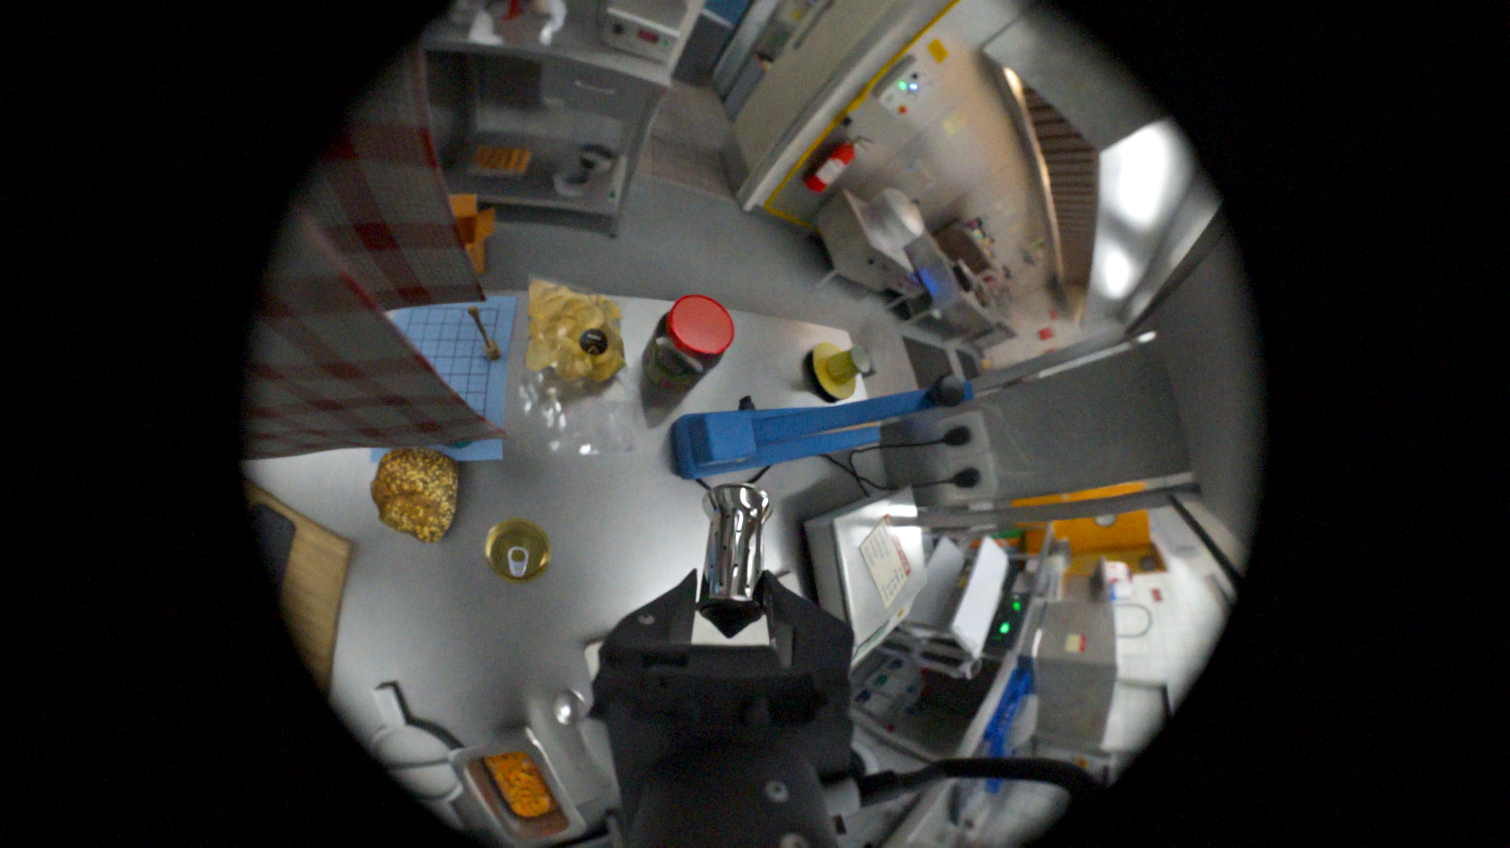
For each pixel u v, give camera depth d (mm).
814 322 2165
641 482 381
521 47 406
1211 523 1086
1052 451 381
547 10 415
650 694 62
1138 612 1155
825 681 69
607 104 712
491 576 248
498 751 142
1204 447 147
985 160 1632
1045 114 942
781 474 511
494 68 642
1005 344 4706
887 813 523
